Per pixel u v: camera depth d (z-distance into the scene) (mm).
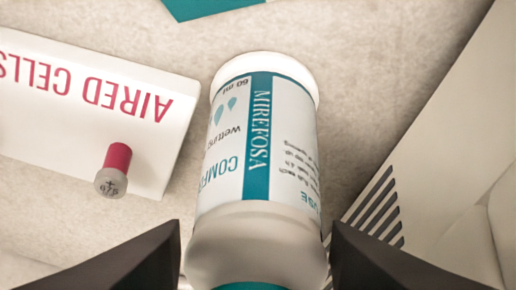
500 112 121
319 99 177
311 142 145
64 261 256
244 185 125
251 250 114
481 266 112
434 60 163
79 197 218
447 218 134
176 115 171
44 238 243
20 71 160
